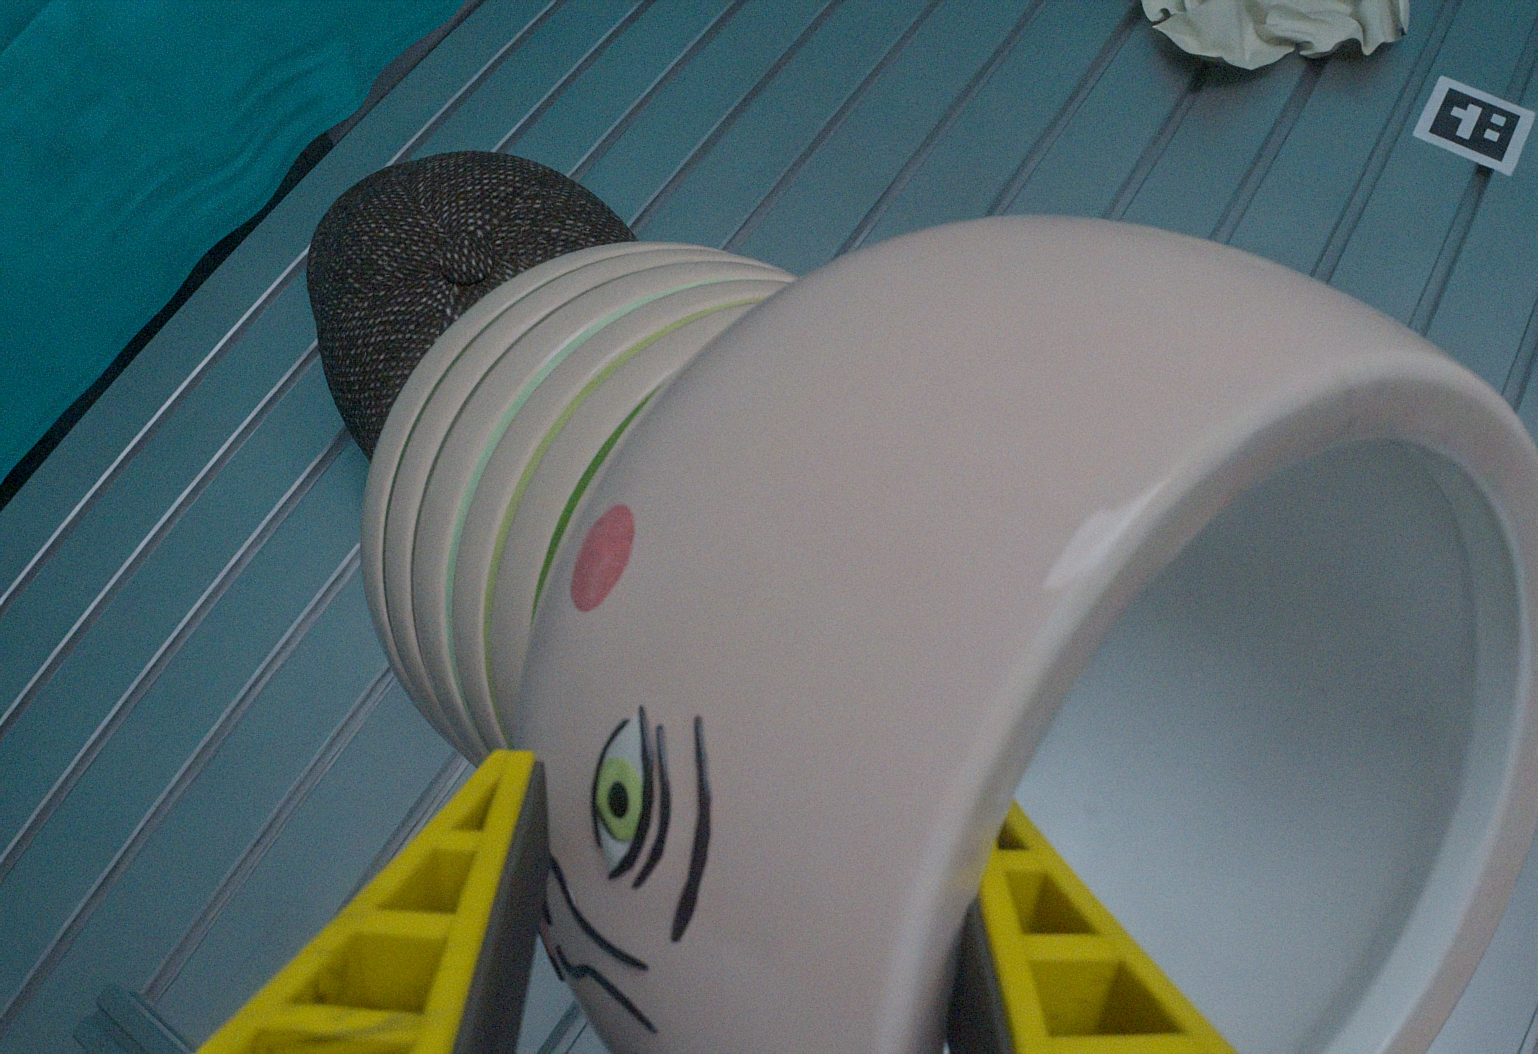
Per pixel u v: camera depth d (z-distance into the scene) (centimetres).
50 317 67.4
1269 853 20.3
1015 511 10.8
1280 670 20.8
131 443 69.5
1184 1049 9.1
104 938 55.6
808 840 10.9
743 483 12.5
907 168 72.6
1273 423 11.1
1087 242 13.7
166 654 63.1
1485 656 16.0
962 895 10.7
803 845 10.9
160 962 54.8
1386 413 12.3
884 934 10.4
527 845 11.7
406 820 57.0
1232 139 70.2
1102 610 10.6
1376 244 65.6
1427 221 66.0
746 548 12.1
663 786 11.9
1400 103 71.9
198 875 56.7
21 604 65.2
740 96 76.2
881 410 12.1
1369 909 18.3
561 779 13.4
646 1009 12.7
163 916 55.9
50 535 67.2
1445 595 17.3
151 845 57.6
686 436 13.6
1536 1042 47.2
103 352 71.8
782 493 12.1
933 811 10.3
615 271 22.9
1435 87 70.6
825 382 12.7
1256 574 20.8
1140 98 72.5
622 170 74.4
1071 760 22.4
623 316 21.0
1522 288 63.2
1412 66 71.7
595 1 82.5
